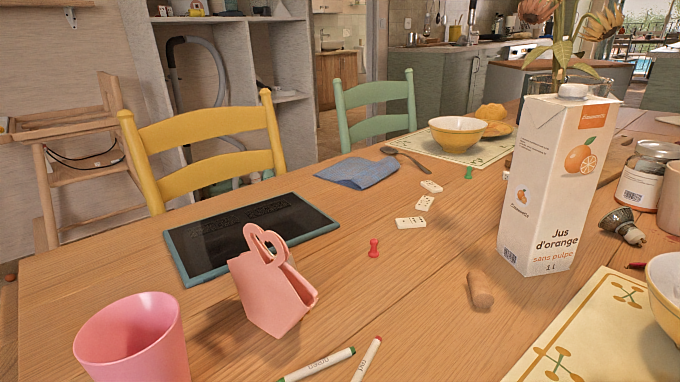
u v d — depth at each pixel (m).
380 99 1.249
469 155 0.847
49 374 0.335
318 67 4.606
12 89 1.511
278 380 0.314
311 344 0.357
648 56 1.742
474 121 0.892
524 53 3.383
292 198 0.650
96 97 1.719
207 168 0.891
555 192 0.387
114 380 0.237
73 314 0.408
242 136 2.312
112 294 0.437
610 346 0.336
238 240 0.524
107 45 1.686
